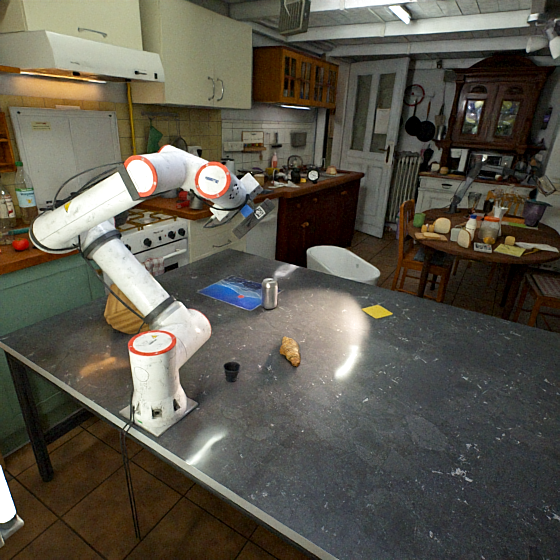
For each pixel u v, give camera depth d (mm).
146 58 1914
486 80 4274
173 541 1399
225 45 2544
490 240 2494
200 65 2401
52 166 2050
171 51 2188
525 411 1100
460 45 3593
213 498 1566
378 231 5201
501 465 919
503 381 1227
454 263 4415
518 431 1025
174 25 2162
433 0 2199
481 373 1262
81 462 1695
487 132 4424
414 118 4938
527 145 4261
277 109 3821
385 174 4920
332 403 1099
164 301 1055
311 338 1422
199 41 2346
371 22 3138
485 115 4382
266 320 1533
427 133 4943
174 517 1483
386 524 770
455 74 4598
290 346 1286
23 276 1519
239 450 927
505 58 4108
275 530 803
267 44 3429
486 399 1142
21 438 1748
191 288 1780
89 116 2159
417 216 2839
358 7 2396
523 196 2582
